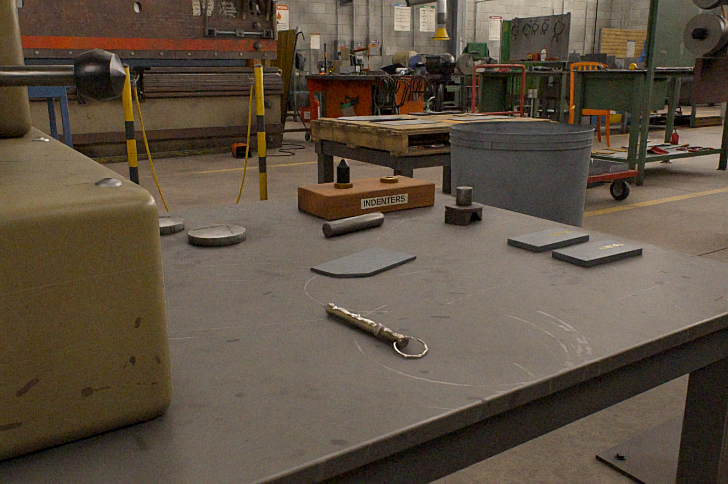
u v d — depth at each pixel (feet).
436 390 1.183
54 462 0.970
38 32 20.706
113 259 0.974
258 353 1.341
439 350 1.351
